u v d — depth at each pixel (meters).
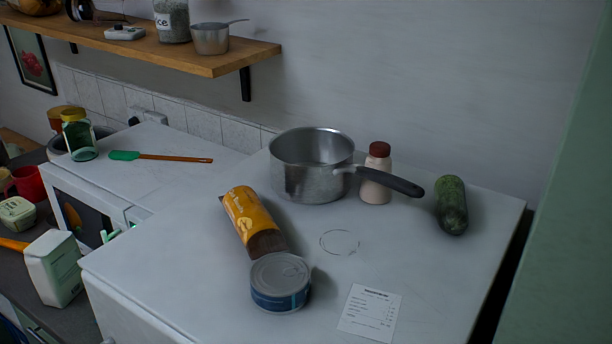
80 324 0.998
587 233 0.276
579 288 0.294
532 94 0.802
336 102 1.051
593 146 0.253
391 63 0.930
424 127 0.951
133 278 0.652
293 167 0.782
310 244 0.722
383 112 0.991
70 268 1.029
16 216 1.247
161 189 1.001
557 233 0.286
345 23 0.950
